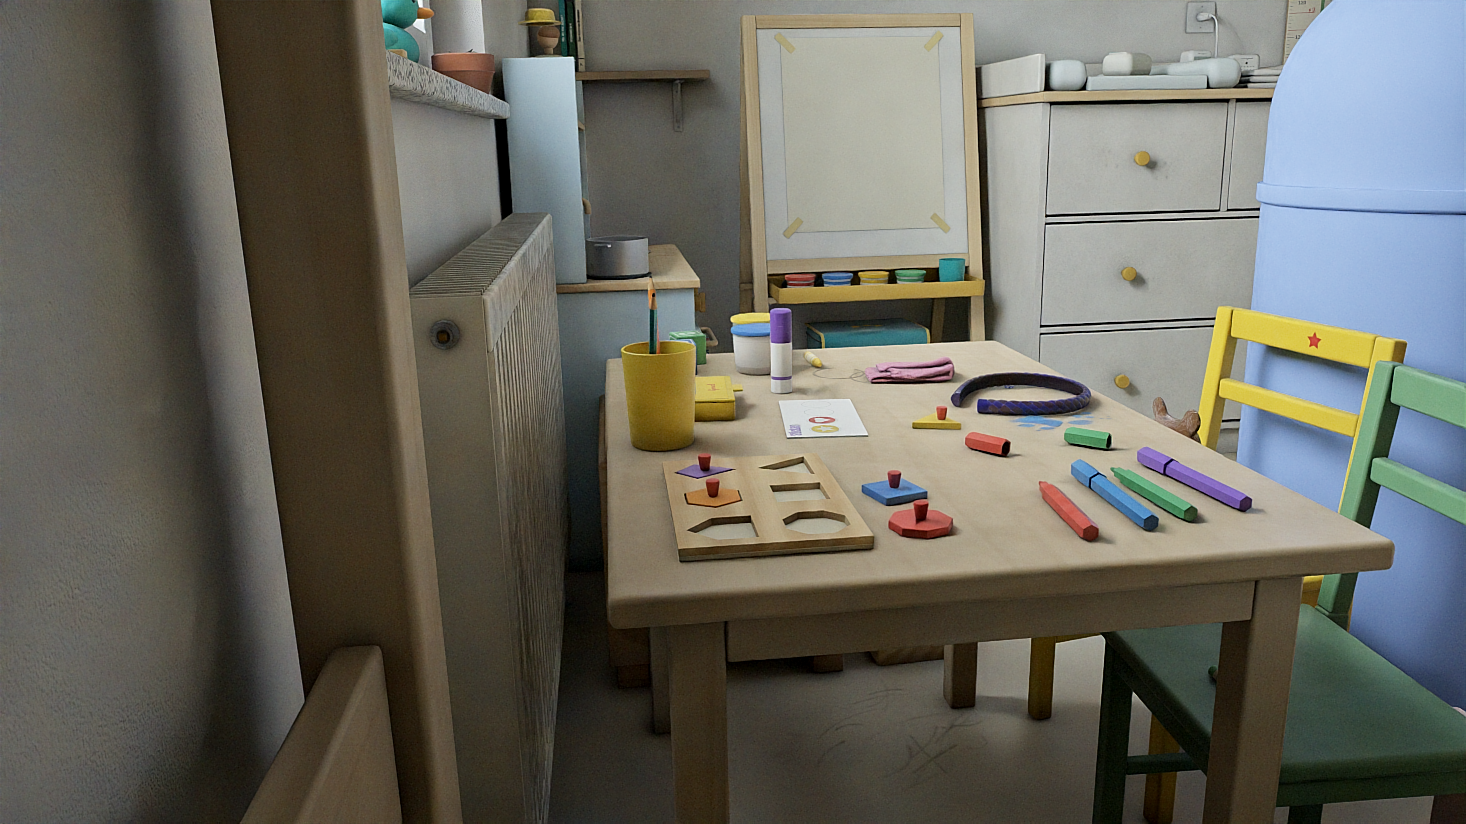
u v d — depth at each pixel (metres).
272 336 0.459
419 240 1.074
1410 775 0.903
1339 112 1.322
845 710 1.563
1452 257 1.258
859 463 0.952
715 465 0.924
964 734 1.492
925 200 2.774
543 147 1.893
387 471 0.480
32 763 0.332
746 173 2.891
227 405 0.520
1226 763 0.832
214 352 0.506
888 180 2.761
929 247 2.783
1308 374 1.408
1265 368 1.490
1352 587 1.144
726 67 3.029
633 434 1.013
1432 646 1.366
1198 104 2.504
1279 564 0.733
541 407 1.306
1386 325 1.316
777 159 2.728
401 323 0.492
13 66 0.342
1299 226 1.399
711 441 1.034
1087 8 3.107
